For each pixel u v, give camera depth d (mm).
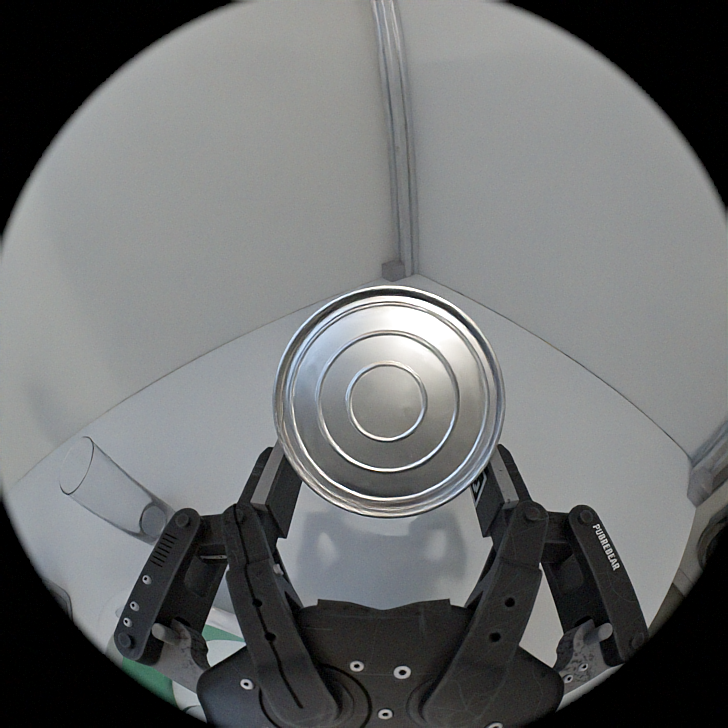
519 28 101
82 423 341
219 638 124
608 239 240
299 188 407
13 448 188
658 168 115
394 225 554
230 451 313
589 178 215
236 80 217
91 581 136
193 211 326
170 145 235
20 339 179
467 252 477
